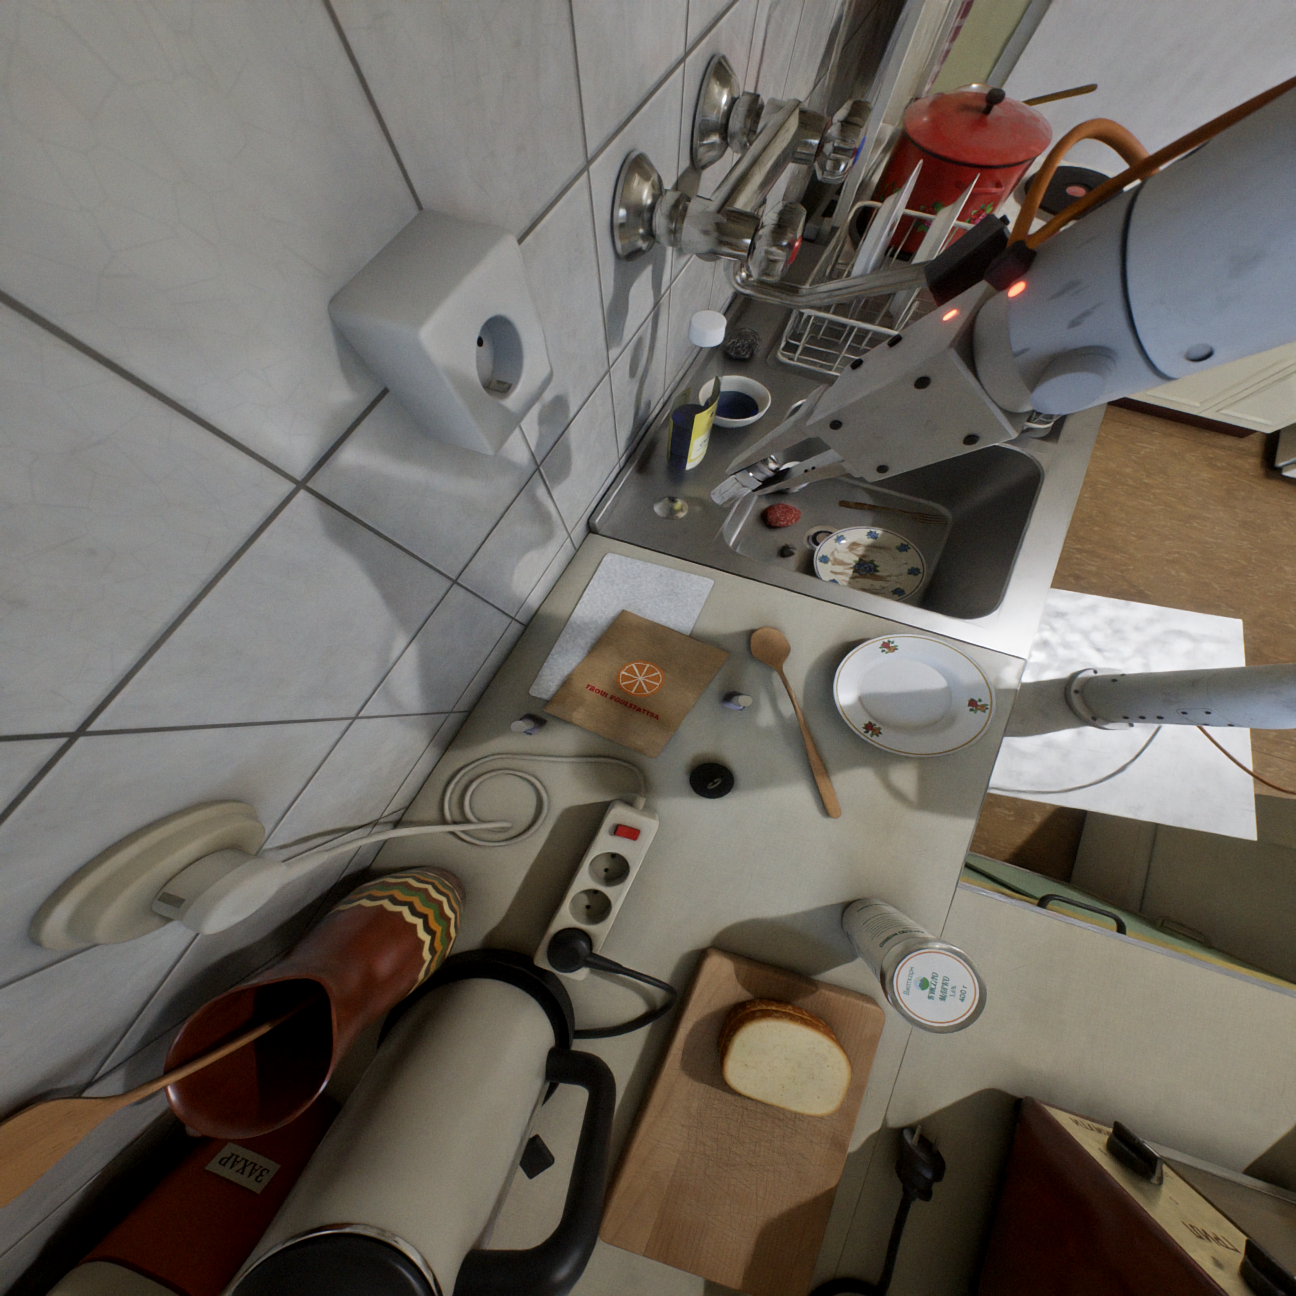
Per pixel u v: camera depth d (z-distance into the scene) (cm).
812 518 75.1
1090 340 13.4
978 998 34.6
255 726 22.4
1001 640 53.2
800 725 48.5
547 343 28.6
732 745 49.2
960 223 59.8
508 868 45.3
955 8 67.7
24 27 8.5
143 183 10.7
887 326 65.4
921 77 75.3
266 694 22.0
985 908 45.2
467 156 17.6
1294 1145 40.4
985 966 43.8
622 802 46.3
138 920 19.2
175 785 19.9
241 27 10.9
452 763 48.0
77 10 8.9
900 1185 39.1
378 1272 21.1
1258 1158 40.1
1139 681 56.8
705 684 50.5
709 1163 37.8
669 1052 39.9
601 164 24.8
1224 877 95.2
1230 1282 27.0
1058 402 14.4
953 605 62.9
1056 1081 41.4
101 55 9.4
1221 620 68.1
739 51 32.0
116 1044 24.8
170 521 14.7
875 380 19.0
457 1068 31.1
